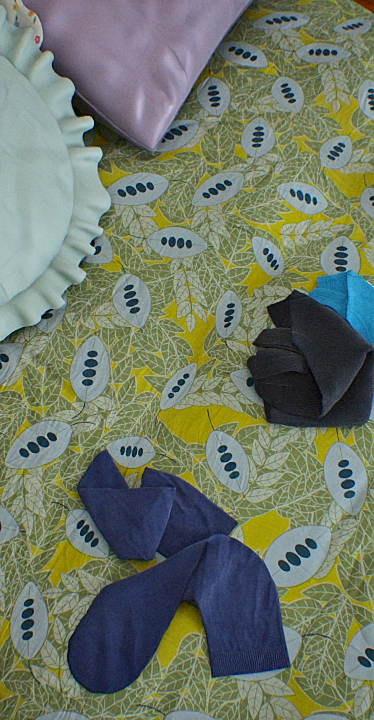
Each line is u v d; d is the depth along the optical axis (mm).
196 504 1047
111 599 987
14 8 1220
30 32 1219
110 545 1016
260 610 996
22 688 951
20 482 1058
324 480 1075
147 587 991
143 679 955
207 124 1367
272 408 1105
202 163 1320
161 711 942
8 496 1050
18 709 943
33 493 1050
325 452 1090
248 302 1205
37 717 938
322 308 1149
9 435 1094
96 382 1128
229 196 1278
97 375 1133
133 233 1252
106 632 972
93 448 1085
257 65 1446
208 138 1348
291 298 1172
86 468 1071
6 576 1009
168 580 994
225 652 971
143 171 1309
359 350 1101
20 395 1124
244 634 982
